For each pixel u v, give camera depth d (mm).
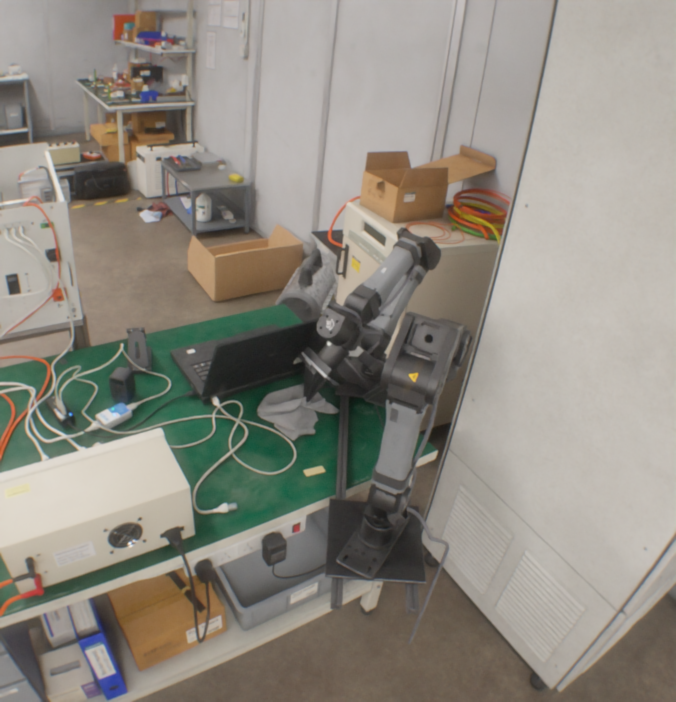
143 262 3694
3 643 888
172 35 4996
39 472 910
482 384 1429
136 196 4859
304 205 3584
